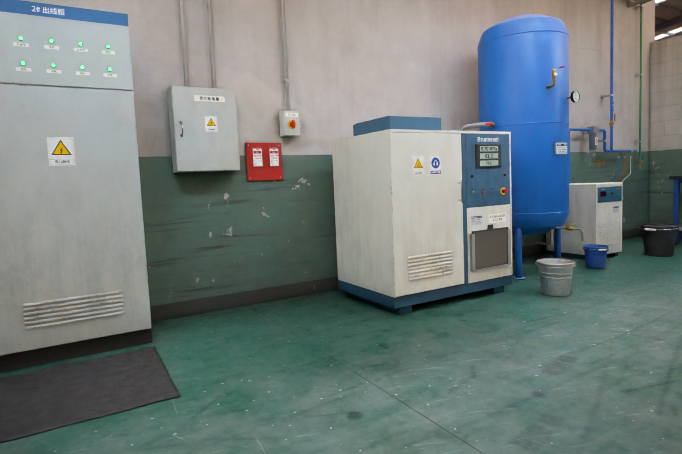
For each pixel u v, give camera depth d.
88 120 2.661
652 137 6.548
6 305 2.510
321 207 4.027
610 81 5.853
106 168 2.718
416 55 4.461
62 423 1.940
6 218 2.491
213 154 3.385
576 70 5.695
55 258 2.613
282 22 3.725
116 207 2.755
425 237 3.325
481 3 4.851
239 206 3.663
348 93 4.106
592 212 4.915
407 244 3.247
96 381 2.355
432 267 3.371
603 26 5.926
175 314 3.459
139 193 2.814
